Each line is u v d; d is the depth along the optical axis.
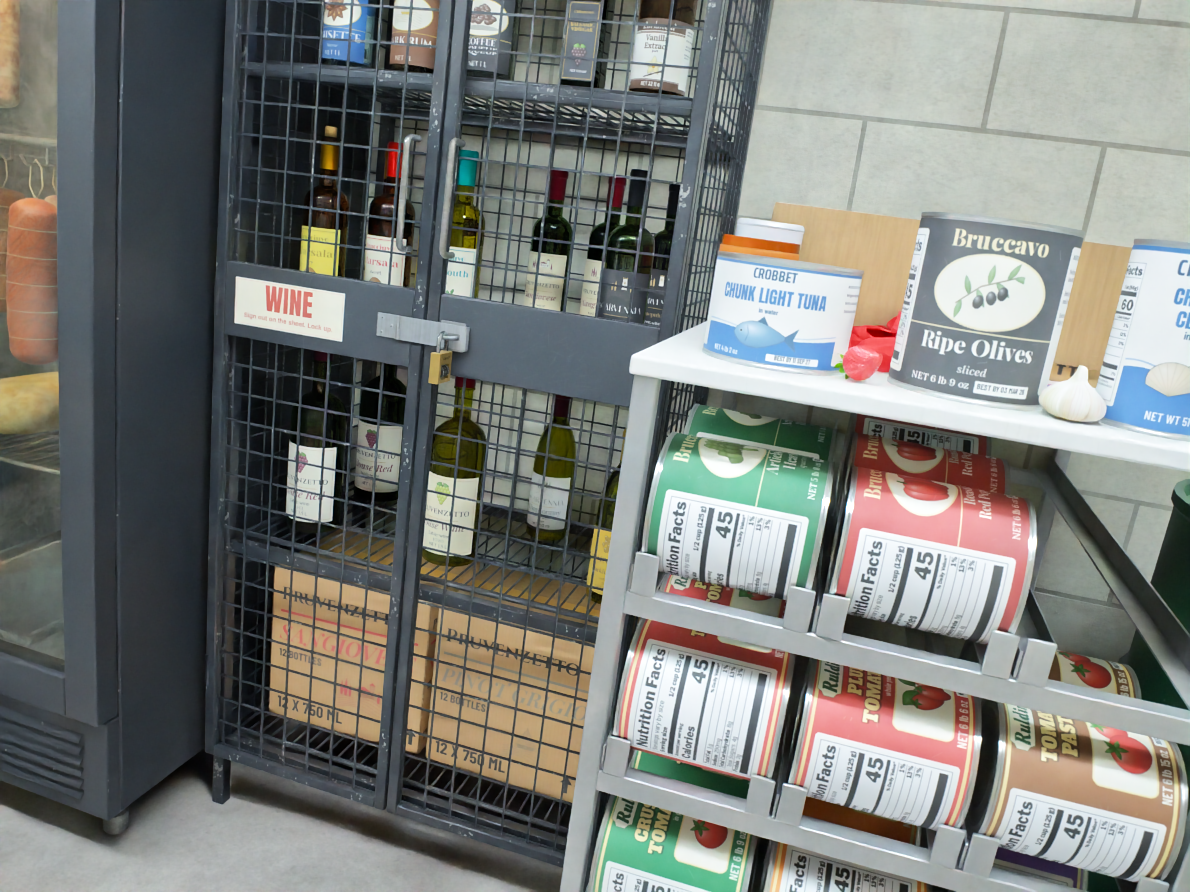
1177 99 1.471
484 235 1.849
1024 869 1.065
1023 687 0.863
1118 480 1.616
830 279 0.899
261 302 1.436
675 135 1.714
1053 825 0.875
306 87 1.634
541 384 1.331
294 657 1.716
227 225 1.426
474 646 1.602
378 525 2.075
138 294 1.336
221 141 1.397
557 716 1.580
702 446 0.956
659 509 0.926
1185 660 0.930
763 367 0.920
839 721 0.931
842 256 1.230
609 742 1.002
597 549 1.370
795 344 0.910
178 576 1.549
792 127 1.652
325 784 1.599
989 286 0.845
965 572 0.852
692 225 1.249
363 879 1.576
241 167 1.410
